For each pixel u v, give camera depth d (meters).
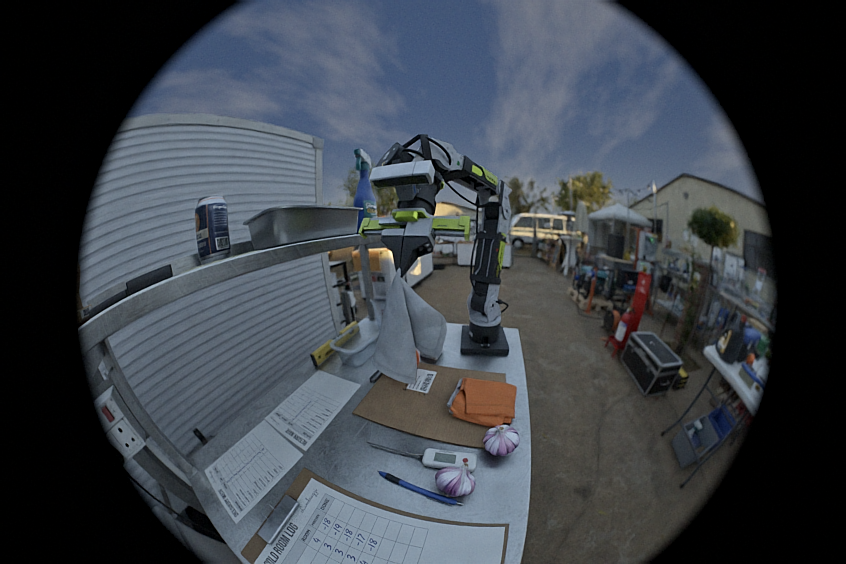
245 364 0.557
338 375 0.458
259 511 0.095
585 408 1.004
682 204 1.855
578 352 1.645
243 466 0.159
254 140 0.444
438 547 0.104
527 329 2.230
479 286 0.525
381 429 0.311
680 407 0.499
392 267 3.056
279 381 0.717
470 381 0.378
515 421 0.306
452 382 0.428
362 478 0.211
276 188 0.635
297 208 0.273
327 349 0.526
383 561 0.079
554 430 0.923
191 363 0.325
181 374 0.274
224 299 0.483
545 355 1.706
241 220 0.514
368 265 0.736
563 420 0.975
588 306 2.433
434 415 0.340
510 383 0.408
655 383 0.767
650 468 0.312
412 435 0.300
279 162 0.606
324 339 1.031
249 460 0.177
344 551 0.084
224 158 0.355
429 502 0.177
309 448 0.248
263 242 0.272
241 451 0.187
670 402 0.616
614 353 1.419
